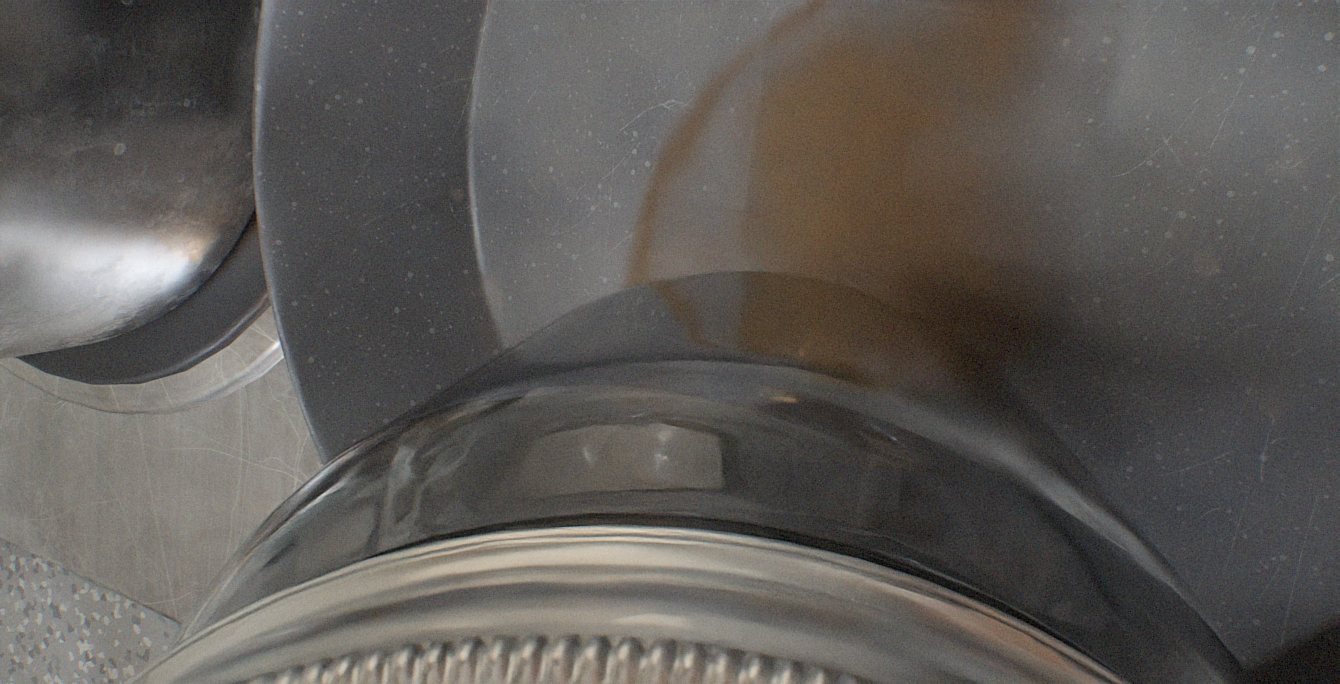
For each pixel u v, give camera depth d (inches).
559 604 2.19
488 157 9.50
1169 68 7.04
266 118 9.04
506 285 9.58
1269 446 7.05
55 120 9.10
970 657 2.25
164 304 11.35
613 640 2.04
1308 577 7.04
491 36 9.33
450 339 9.56
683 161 8.64
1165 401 7.30
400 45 9.20
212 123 10.11
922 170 7.81
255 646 2.33
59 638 14.49
